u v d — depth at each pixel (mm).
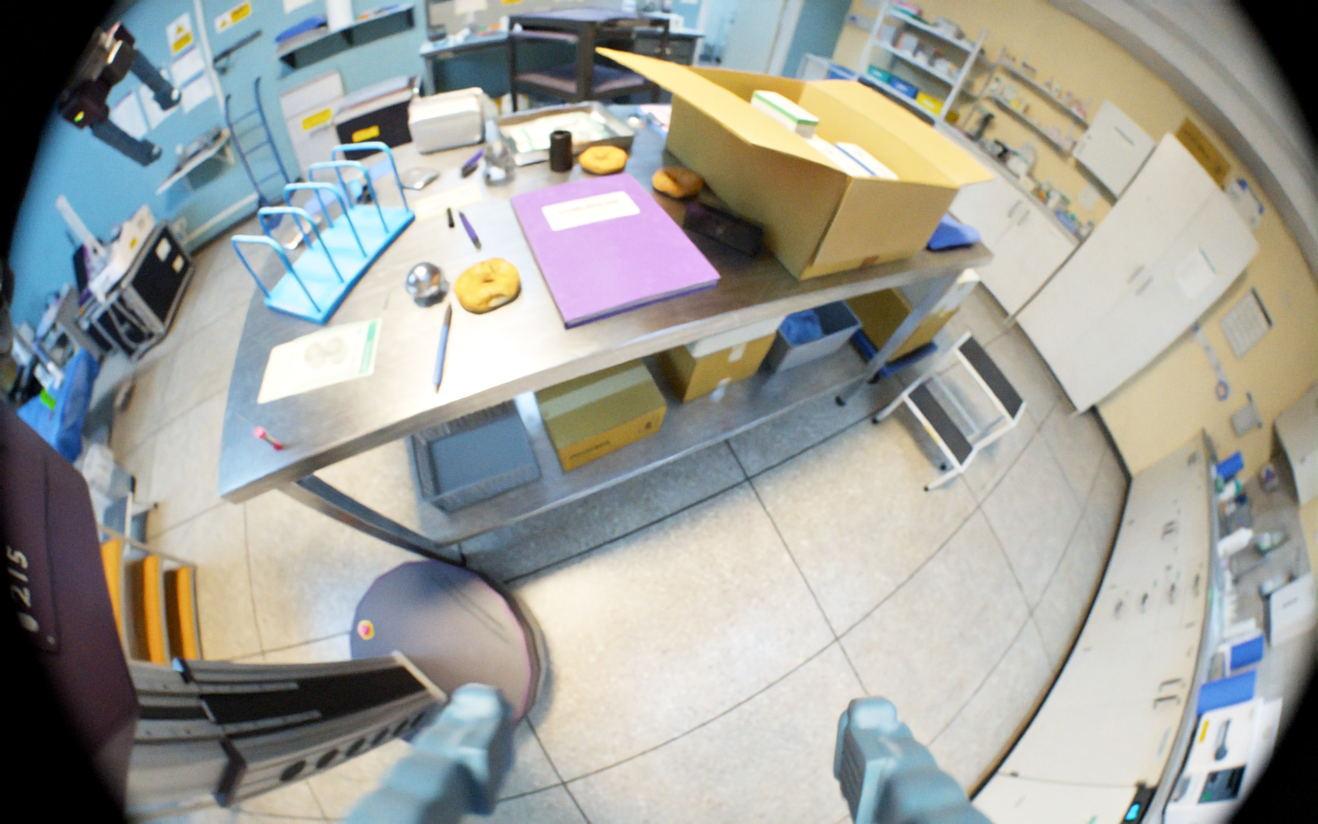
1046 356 2038
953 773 822
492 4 1580
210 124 879
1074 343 1794
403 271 459
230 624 663
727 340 1001
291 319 388
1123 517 1544
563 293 453
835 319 1376
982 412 1753
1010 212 1881
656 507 1263
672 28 1978
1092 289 1549
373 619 708
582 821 701
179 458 853
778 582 1191
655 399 1002
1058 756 565
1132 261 1202
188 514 771
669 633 1065
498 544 1112
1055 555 1371
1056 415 1913
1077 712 676
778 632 1105
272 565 850
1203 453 943
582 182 588
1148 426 1556
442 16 1478
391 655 671
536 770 773
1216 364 878
